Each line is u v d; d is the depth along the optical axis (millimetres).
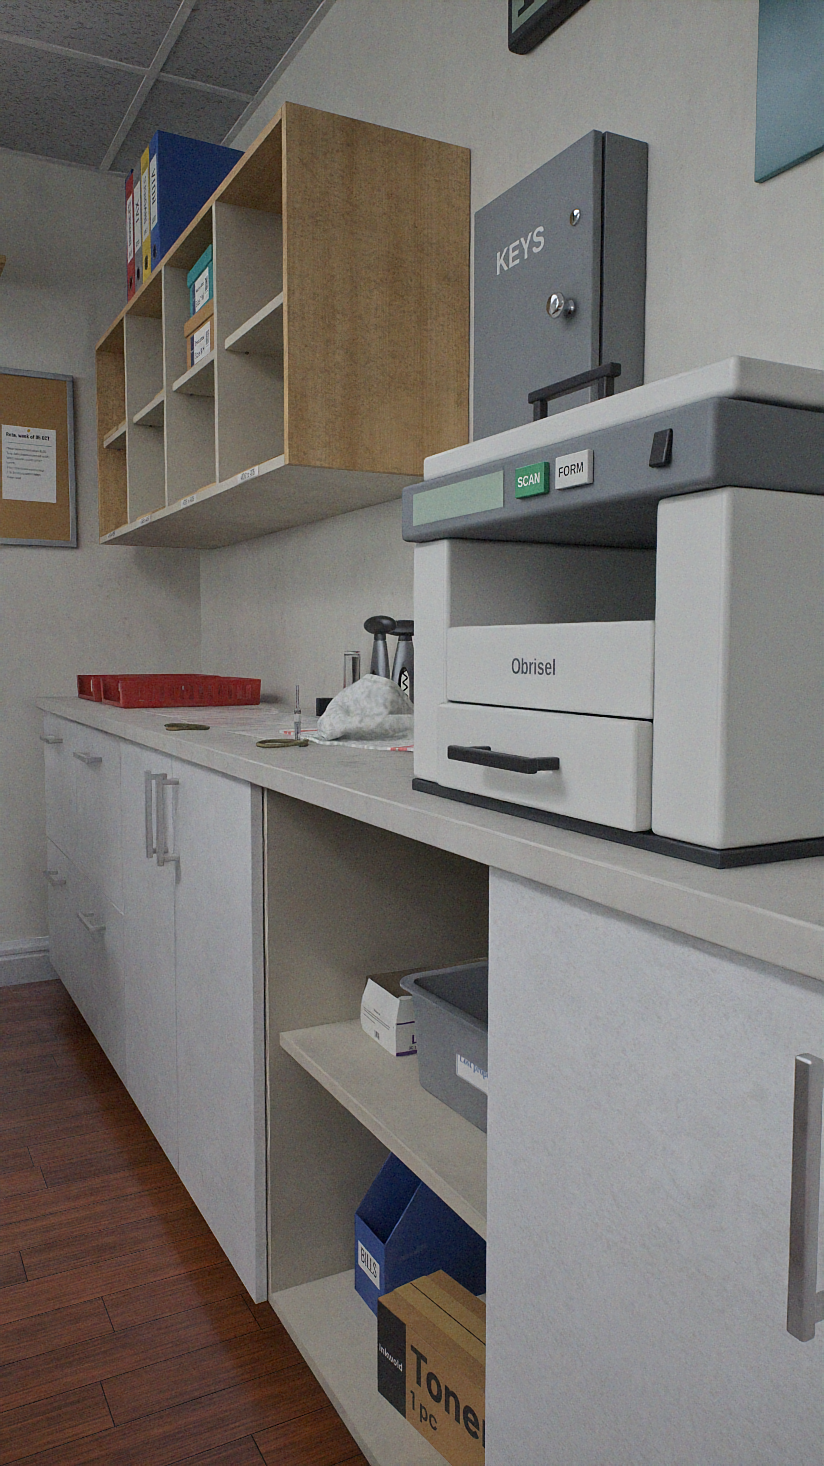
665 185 1364
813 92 1138
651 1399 707
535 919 810
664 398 722
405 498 1020
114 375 2964
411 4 1949
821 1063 533
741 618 674
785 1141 594
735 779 682
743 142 1244
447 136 1850
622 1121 724
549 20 1533
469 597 996
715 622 675
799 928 555
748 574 675
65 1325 1539
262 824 1422
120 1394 1397
